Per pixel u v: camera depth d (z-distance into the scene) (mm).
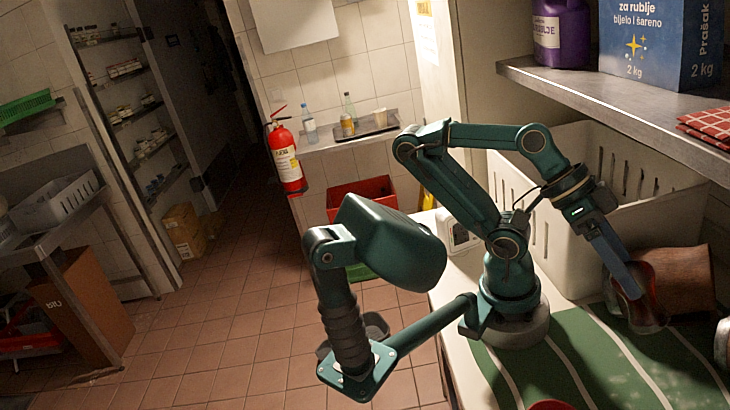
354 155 2346
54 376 2188
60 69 2011
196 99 3855
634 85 601
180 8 3840
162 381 2010
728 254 718
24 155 2224
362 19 2000
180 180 3392
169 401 1879
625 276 467
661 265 596
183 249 3033
